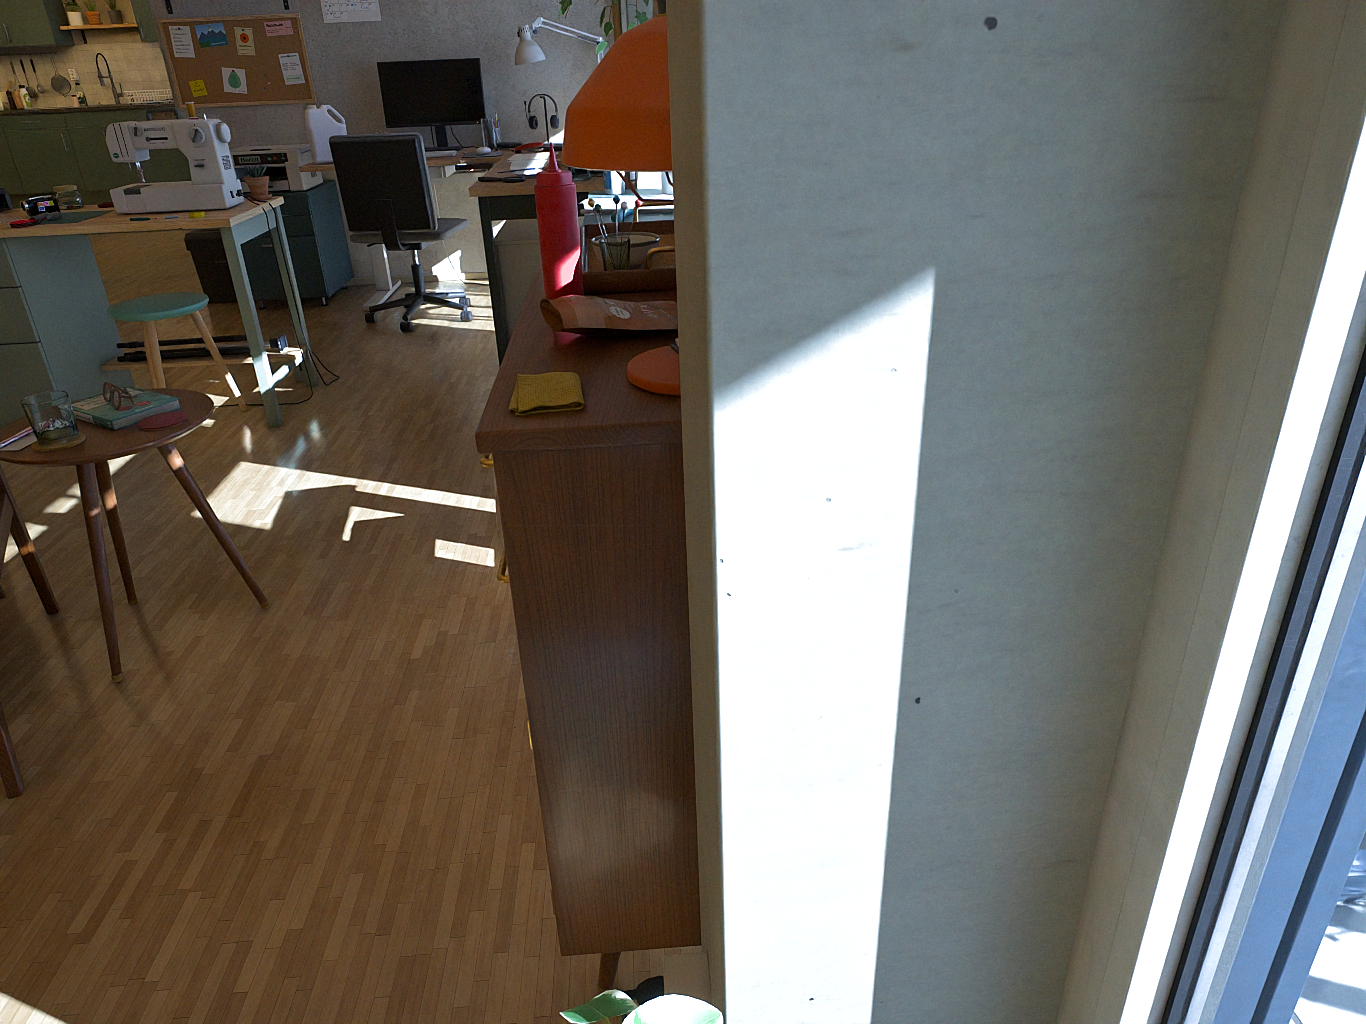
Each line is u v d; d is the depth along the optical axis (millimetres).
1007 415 506
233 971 1336
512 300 3574
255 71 4949
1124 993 624
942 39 421
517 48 4704
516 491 869
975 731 604
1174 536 536
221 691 1941
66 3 8870
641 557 909
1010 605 562
